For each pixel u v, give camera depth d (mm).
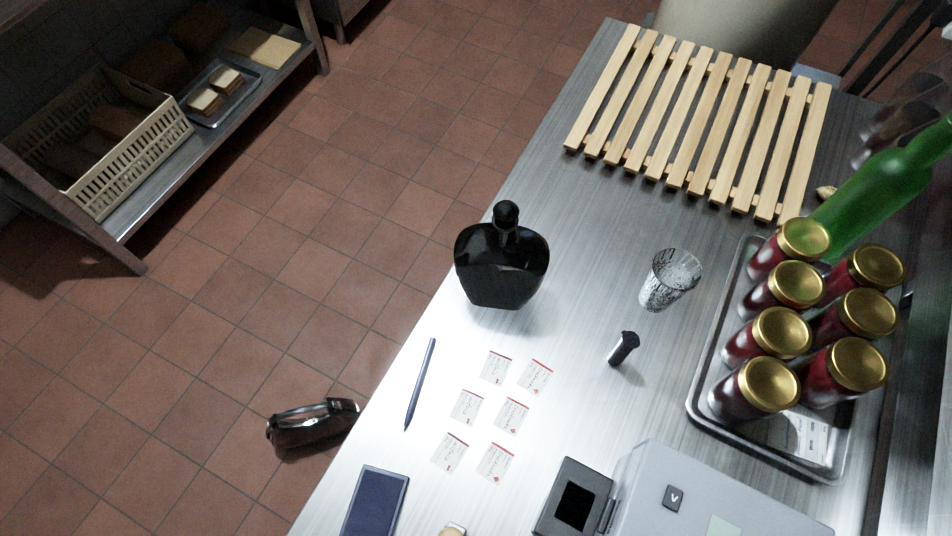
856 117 957
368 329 1709
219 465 1514
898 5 1459
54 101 1716
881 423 735
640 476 538
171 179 1773
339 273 1806
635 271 810
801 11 1067
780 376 622
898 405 688
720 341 753
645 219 855
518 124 2123
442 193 1963
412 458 683
